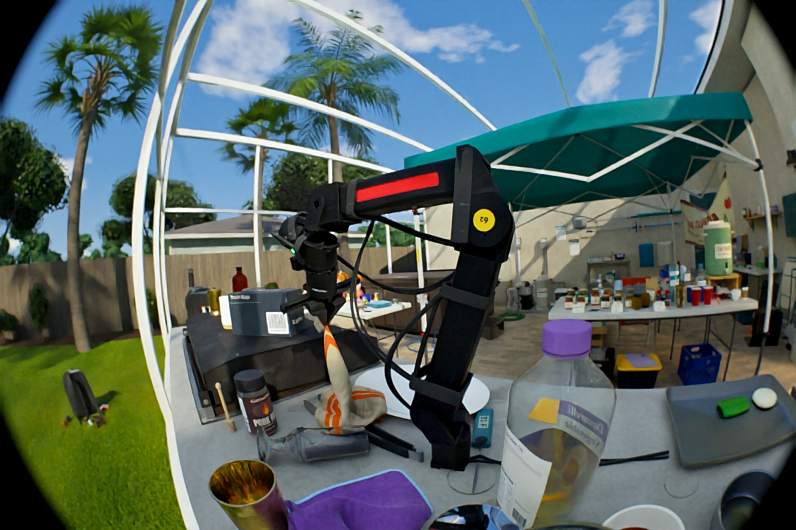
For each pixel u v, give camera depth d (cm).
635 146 218.4
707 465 9.7
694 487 8.7
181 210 279.2
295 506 20.4
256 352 52.3
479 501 23.9
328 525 16.4
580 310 162.4
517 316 454.5
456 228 28.6
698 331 184.1
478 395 51.4
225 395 44.3
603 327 235.2
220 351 52.2
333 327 76.3
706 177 255.4
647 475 16.5
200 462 26.8
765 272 93.8
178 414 39.1
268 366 53.5
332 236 43.7
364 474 31.3
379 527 18.8
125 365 210.2
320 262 41.5
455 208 28.5
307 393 59.3
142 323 73.1
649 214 350.8
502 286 578.1
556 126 146.5
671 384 126.0
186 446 29.6
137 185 72.6
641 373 141.3
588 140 263.1
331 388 53.8
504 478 19.9
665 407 27.7
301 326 73.2
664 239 337.5
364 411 49.1
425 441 39.4
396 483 28.6
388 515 20.4
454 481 28.6
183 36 74.3
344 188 37.4
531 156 300.3
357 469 32.5
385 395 57.2
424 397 32.1
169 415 73.9
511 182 366.9
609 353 184.2
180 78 164.5
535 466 15.6
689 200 290.6
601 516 14.5
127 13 134.6
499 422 42.0
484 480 27.8
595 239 437.0
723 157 198.1
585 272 453.6
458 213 28.4
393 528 18.8
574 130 138.7
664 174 250.9
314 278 43.0
